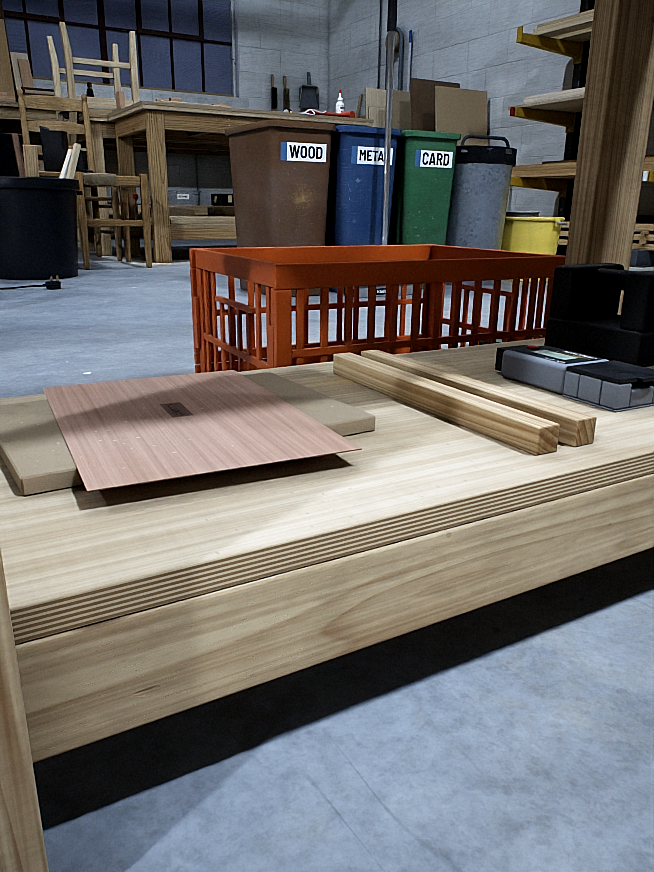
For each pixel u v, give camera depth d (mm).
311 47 7234
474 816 364
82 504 394
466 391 587
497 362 717
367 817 363
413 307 935
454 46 5737
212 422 501
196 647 343
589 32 4327
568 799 375
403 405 597
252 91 7056
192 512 385
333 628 385
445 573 418
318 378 688
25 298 2339
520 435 489
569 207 4939
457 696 454
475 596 438
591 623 535
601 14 852
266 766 395
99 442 457
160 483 424
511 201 5454
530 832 355
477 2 5452
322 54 7313
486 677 472
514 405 541
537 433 474
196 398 563
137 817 361
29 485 402
